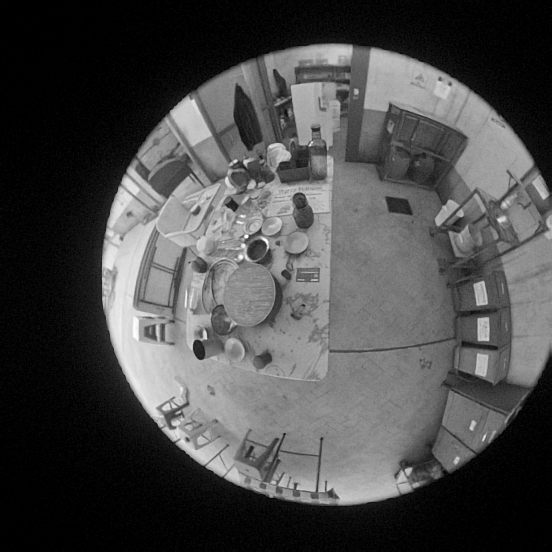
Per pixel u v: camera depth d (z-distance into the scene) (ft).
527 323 1.391
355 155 5.579
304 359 1.402
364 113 3.398
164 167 2.348
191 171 3.780
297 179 2.116
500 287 2.171
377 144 4.836
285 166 2.014
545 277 0.954
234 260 1.712
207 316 1.502
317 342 1.460
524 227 1.516
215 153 4.249
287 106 7.905
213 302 1.562
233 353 1.369
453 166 3.839
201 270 1.543
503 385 1.403
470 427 1.227
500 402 0.969
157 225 1.688
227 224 1.875
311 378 1.337
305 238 1.753
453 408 2.178
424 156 4.214
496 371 1.578
